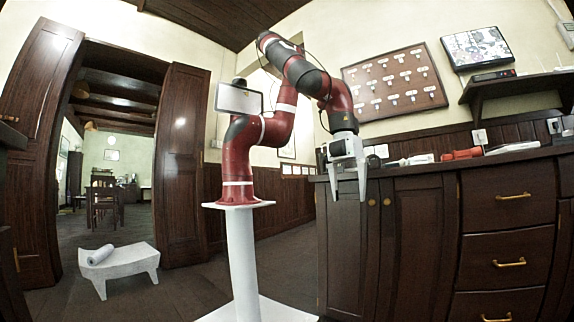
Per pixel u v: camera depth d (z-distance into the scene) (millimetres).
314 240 2077
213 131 1855
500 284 247
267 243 2050
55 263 511
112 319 455
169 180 1323
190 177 1456
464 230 379
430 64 765
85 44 762
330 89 423
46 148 551
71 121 2987
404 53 868
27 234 358
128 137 6145
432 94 765
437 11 693
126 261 798
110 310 508
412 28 829
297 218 2925
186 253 1308
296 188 2999
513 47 397
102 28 846
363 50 1075
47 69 489
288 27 1600
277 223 2505
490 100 552
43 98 503
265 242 2090
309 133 3625
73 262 779
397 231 537
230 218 663
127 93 3269
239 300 610
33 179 458
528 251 204
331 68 1248
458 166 404
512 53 391
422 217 483
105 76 2418
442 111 749
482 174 358
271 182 2517
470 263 341
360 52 1091
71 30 575
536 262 172
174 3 1207
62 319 267
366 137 1056
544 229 176
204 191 1684
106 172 5186
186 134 1473
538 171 216
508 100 475
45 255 436
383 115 964
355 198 659
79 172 3379
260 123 677
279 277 1199
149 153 6930
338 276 657
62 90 656
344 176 672
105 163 5231
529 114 385
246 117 663
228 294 944
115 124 4855
